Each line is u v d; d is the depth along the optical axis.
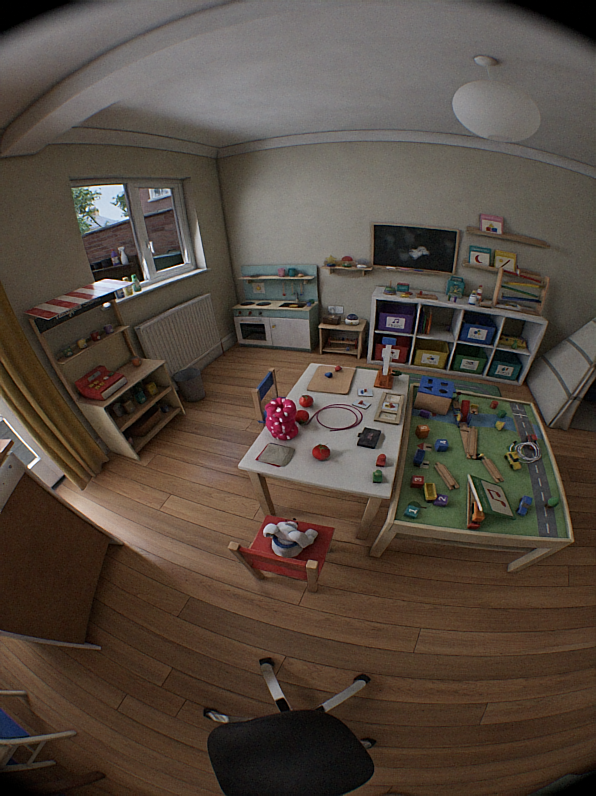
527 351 2.112
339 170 1.812
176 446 1.940
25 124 0.384
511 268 1.902
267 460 1.099
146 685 0.657
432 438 1.279
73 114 0.450
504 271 1.806
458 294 2.222
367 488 0.974
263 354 3.009
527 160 1.157
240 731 0.278
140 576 1.151
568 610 0.742
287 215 2.268
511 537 0.800
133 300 1.837
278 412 1.075
